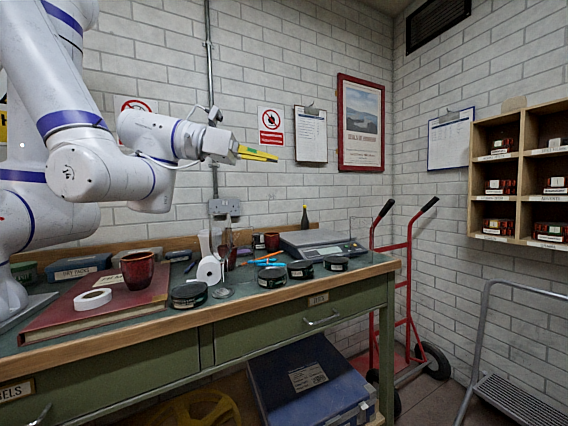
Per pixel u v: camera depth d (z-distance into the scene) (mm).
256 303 517
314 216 1233
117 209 819
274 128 1091
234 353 523
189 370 478
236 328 523
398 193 1483
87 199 342
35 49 348
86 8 556
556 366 874
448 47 1163
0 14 337
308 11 1150
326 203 1267
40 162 504
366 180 1406
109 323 418
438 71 1214
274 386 827
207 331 498
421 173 1331
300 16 1130
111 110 796
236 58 992
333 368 903
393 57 1462
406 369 1303
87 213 599
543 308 898
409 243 1277
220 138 472
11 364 335
